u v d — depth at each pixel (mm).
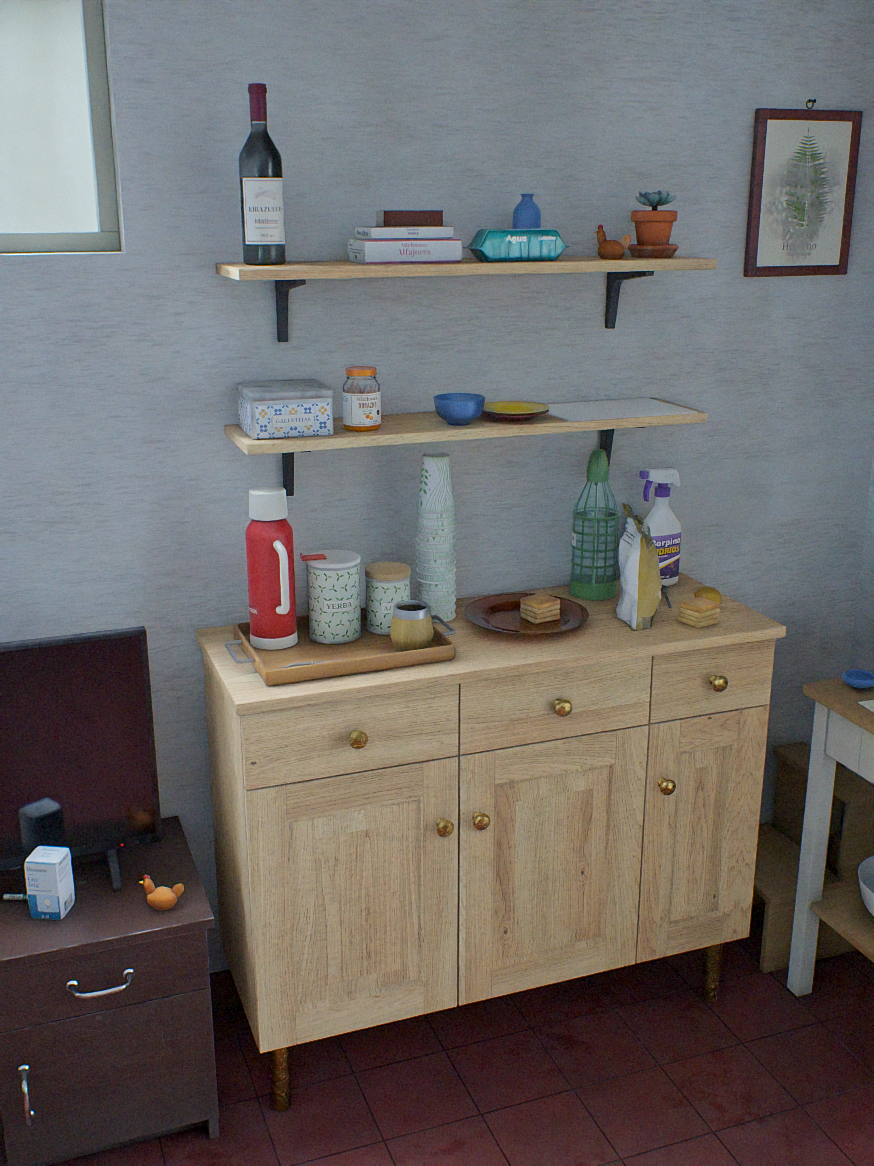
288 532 2240
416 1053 2557
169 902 2170
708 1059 2538
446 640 2266
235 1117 2380
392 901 2295
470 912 2365
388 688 2146
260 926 2209
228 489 2370
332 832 2209
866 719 2383
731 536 2818
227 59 2150
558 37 2346
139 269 2198
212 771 2473
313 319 2334
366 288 2353
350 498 2464
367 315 2369
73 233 2203
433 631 2264
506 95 2343
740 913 2616
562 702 2268
